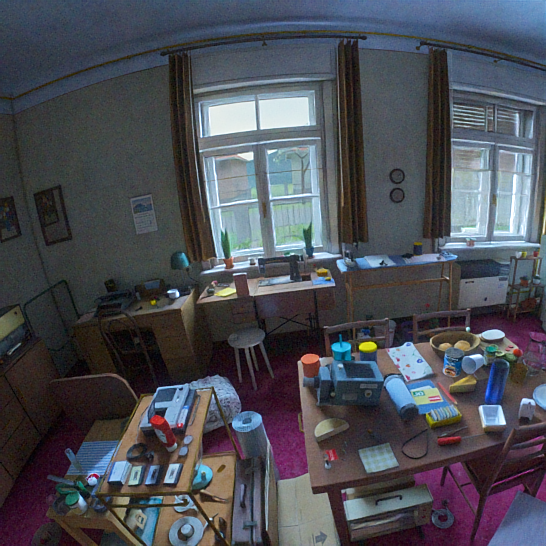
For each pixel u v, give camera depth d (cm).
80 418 142.7
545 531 91.2
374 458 109.8
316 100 246.9
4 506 122.8
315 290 263.0
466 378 142.0
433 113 256.1
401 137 276.1
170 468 106.7
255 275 303.6
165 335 242.7
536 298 391.3
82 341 222.6
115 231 246.4
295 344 306.7
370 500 141.6
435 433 119.8
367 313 351.5
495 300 355.2
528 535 91.1
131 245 256.9
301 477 178.3
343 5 185.8
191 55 190.1
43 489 145.8
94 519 93.9
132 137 214.8
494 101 278.2
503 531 94.1
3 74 120.2
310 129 258.2
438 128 255.5
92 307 250.5
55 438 190.6
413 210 312.0
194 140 219.6
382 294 345.7
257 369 289.0
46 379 188.8
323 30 211.2
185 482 102.7
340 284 329.4
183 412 131.3
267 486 131.5
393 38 229.1
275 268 305.6
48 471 160.4
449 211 299.5
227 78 207.9
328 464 105.7
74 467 113.9
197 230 251.8
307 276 295.0
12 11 67.2
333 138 262.6
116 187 229.5
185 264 264.3
